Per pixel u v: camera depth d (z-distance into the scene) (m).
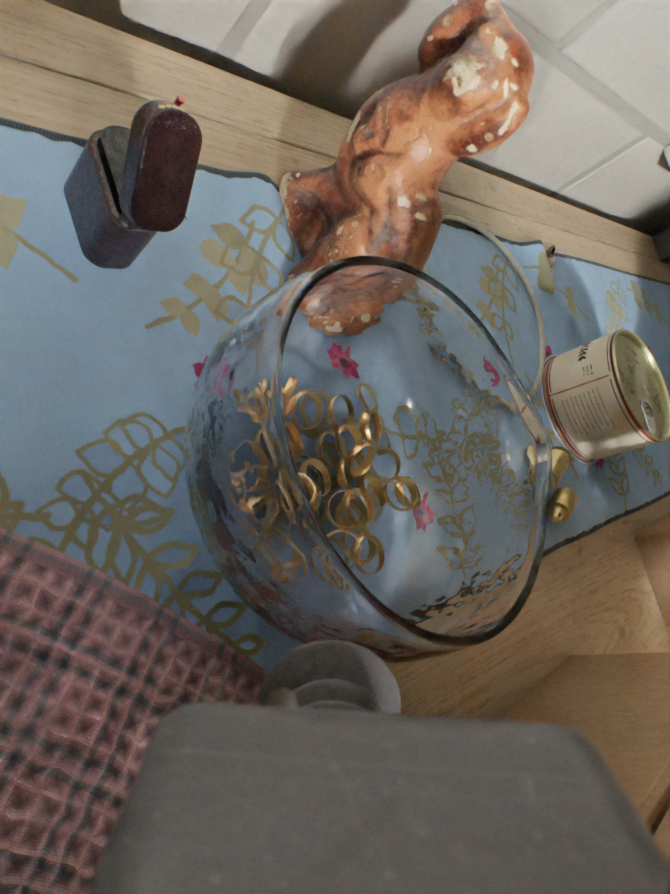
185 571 0.258
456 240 0.502
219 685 0.251
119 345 0.268
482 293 0.505
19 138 0.265
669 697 0.324
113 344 0.267
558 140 0.631
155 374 0.276
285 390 0.282
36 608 0.214
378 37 0.424
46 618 0.215
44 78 0.283
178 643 0.244
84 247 0.265
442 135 0.292
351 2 0.389
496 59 0.265
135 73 0.322
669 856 0.207
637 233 0.865
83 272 0.267
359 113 0.313
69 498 0.235
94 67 0.305
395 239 0.319
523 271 0.571
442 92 0.272
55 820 0.200
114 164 0.242
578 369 0.503
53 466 0.235
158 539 0.254
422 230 0.319
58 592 0.220
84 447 0.245
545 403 0.519
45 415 0.238
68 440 0.241
